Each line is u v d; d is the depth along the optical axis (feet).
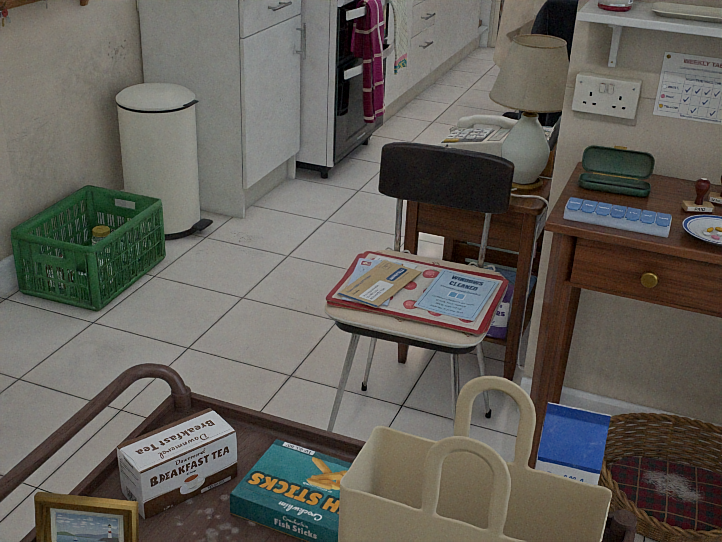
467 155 7.404
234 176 11.909
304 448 4.049
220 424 3.952
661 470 7.595
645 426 7.779
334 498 3.771
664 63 6.787
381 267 7.535
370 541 2.896
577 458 3.259
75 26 10.384
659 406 8.031
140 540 3.677
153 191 11.161
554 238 6.358
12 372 8.820
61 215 10.867
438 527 2.760
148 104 10.676
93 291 9.731
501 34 14.998
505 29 14.870
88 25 10.593
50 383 8.684
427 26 16.467
